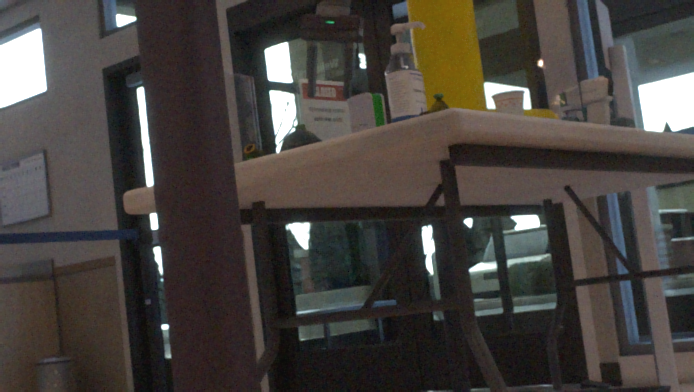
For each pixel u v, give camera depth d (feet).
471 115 4.967
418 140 5.006
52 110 22.803
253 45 19.341
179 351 4.141
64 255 22.482
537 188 8.157
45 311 22.382
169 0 4.243
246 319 4.230
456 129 4.878
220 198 4.206
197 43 4.248
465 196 8.071
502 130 5.160
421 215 6.649
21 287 22.039
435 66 5.873
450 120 4.886
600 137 5.979
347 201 7.301
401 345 17.123
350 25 6.430
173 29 4.228
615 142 6.125
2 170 23.956
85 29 22.077
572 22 14.954
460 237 5.601
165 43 4.240
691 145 7.008
